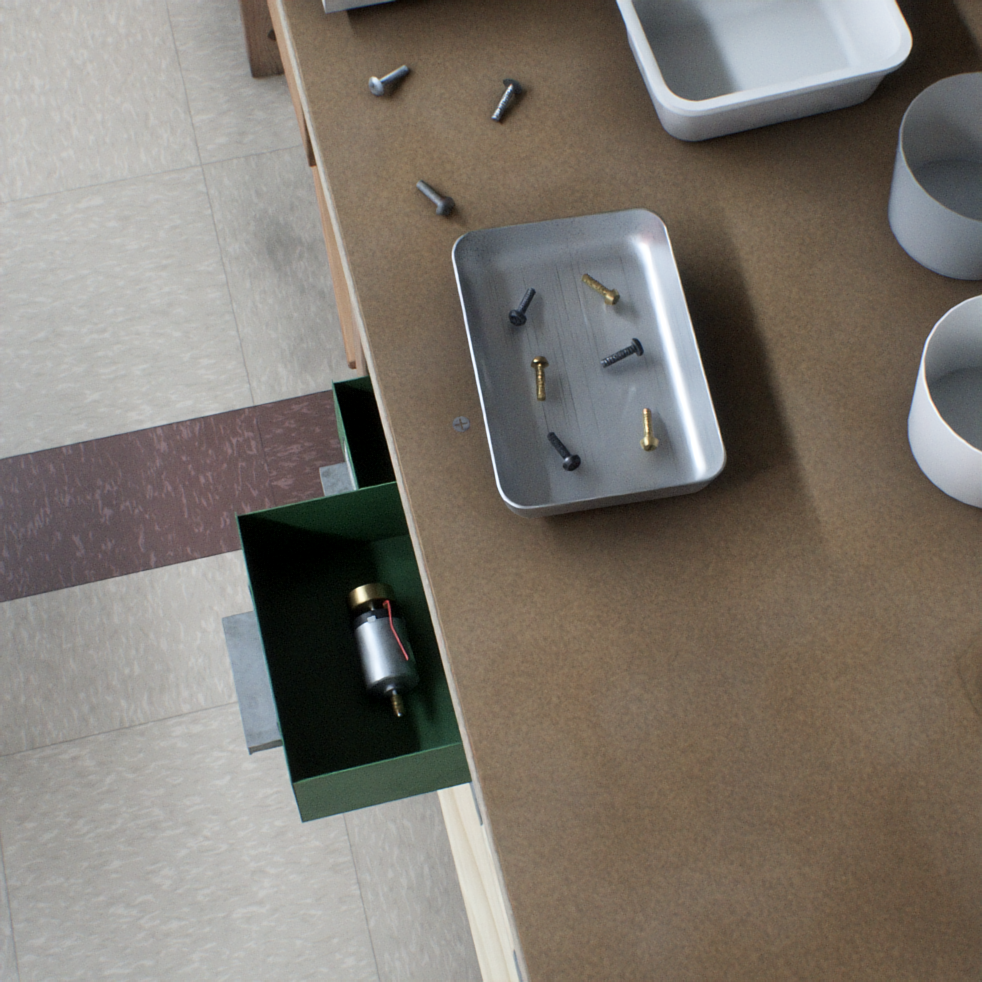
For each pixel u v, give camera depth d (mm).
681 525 747
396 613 902
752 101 797
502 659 720
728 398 774
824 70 852
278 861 1601
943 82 852
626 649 723
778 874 684
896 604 734
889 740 708
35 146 1935
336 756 892
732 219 815
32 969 1555
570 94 844
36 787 1625
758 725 710
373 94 842
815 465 761
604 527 746
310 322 1846
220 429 1789
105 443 1780
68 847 1602
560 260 789
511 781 698
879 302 798
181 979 1554
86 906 1579
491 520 747
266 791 1628
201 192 1914
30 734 1647
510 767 700
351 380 1090
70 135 1942
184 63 1988
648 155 830
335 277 1601
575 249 790
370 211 813
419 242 806
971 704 716
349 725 900
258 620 850
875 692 717
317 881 1594
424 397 771
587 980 665
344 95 841
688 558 741
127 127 1949
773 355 784
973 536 748
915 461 763
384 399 771
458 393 773
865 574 740
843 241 811
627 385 764
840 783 700
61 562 1723
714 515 750
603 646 723
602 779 699
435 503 749
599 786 698
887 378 781
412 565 939
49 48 1993
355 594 905
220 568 1724
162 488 1759
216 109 1962
